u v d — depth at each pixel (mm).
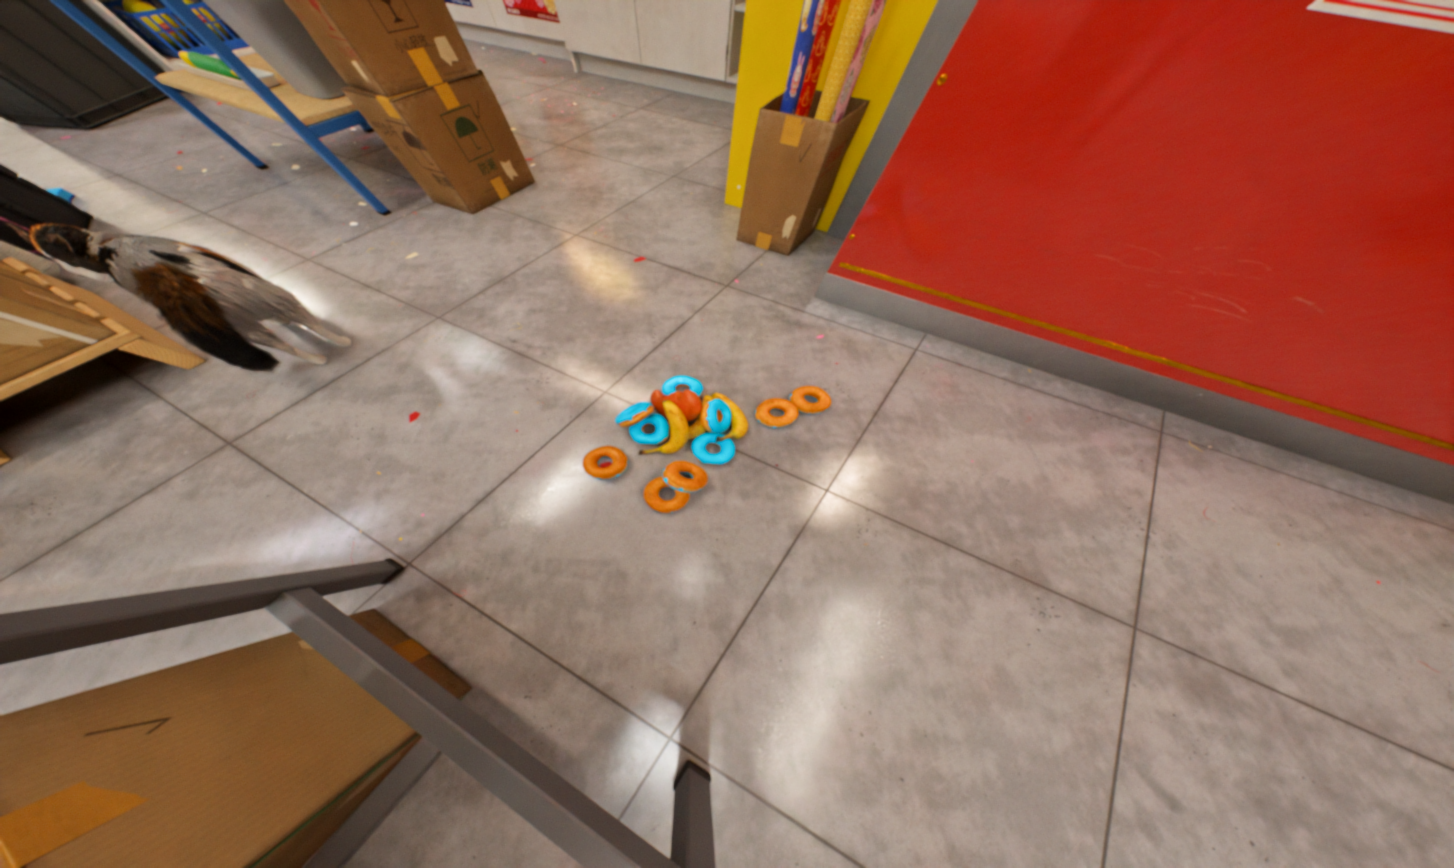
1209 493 625
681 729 454
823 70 697
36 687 468
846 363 766
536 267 917
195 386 715
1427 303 421
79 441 650
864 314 843
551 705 464
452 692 448
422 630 506
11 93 1181
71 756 236
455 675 477
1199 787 432
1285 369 551
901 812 418
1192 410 683
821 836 407
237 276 569
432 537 571
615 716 460
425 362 754
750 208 872
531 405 702
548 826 298
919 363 768
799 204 803
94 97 1275
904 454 656
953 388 735
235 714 306
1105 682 484
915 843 405
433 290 868
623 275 905
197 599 322
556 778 329
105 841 212
